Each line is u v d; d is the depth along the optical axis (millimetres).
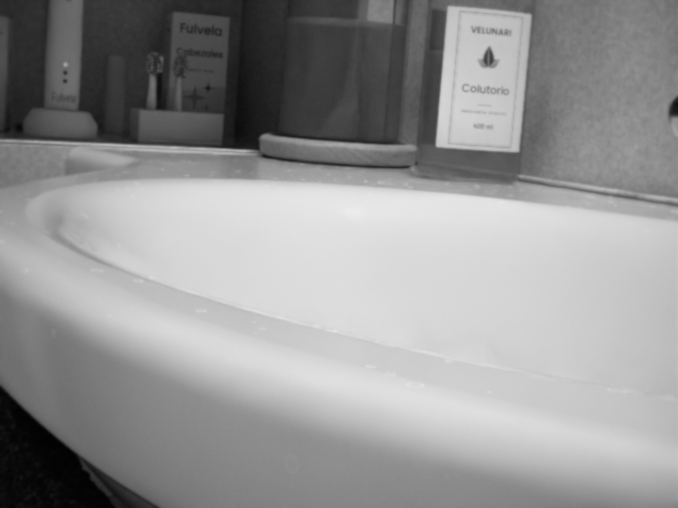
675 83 737
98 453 264
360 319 635
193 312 264
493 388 213
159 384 242
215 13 1190
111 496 920
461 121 786
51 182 562
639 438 188
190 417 234
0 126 977
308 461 212
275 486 218
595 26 800
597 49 799
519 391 213
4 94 973
